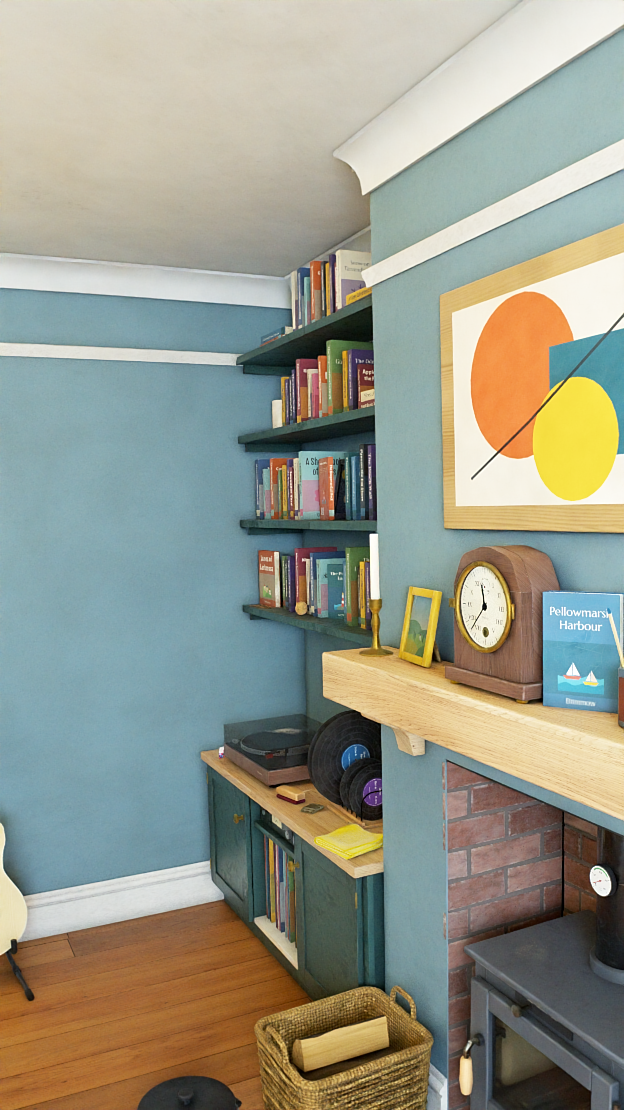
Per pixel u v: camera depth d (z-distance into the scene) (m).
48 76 1.754
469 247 1.862
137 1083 2.350
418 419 2.079
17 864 3.169
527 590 1.567
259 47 1.672
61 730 3.220
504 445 1.753
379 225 2.194
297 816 2.702
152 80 1.792
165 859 3.416
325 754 2.697
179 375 3.356
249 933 3.216
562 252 1.571
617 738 1.317
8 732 3.137
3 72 1.727
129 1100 2.278
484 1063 1.835
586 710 1.499
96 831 3.292
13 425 3.099
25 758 3.167
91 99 1.866
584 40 1.500
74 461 3.198
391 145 2.068
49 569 3.177
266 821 3.042
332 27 1.605
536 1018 1.712
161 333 3.317
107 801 3.306
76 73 1.747
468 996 2.111
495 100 1.734
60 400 3.166
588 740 1.340
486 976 1.862
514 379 1.714
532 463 1.679
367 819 2.611
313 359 3.089
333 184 2.429
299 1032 2.207
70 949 3.112
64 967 2.983
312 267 2.938
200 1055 2.476
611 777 1.298
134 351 3.257
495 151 1.763
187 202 2.543
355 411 2.585
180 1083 2.023
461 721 1.647
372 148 2.117
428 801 2.119
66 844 3.245
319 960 2.589
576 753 1.365
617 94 1.457
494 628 1.633
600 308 1.495
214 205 2.576
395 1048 2.202
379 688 1.925
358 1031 2.112
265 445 3.501
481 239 1.823
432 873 2.116
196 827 3.466
